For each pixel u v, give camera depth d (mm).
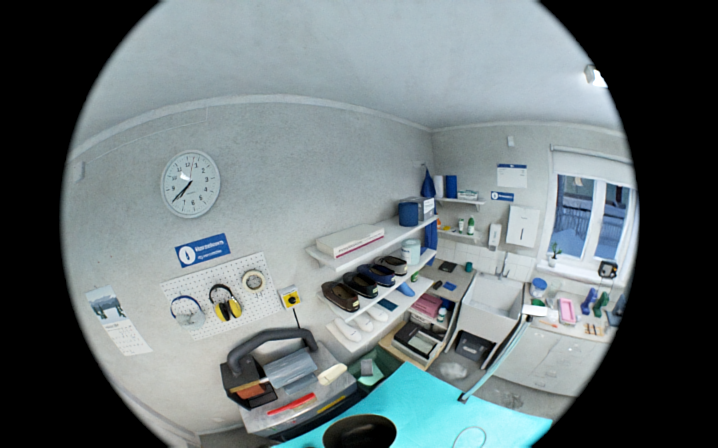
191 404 355
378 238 877
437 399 486
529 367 518
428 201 1091
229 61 300
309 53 387
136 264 335
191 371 449
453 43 293
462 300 1173
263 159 690
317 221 913
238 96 525
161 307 408
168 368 346
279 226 786
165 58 128
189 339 487
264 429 346
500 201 1197
